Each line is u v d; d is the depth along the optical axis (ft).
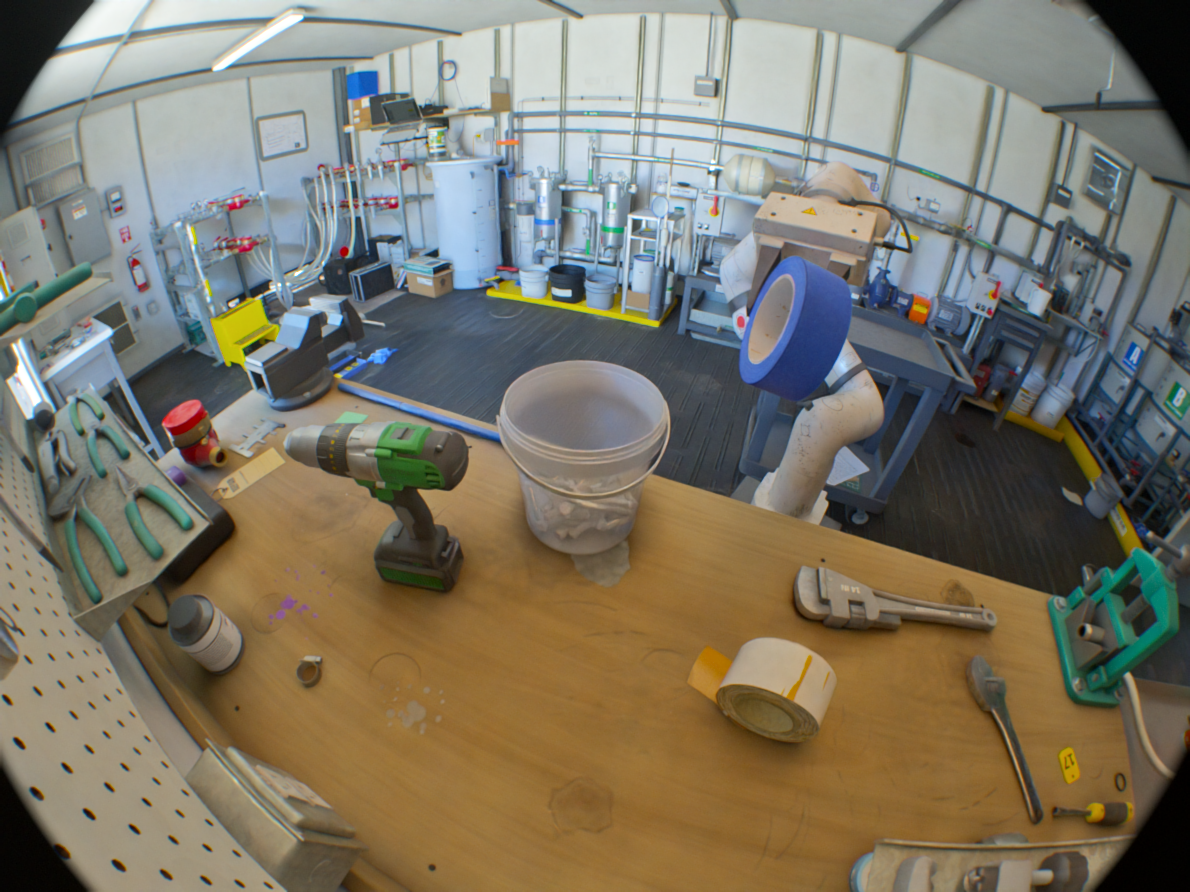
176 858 0.249
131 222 7.111
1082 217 5.644
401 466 1.260
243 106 8.677
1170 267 4.416
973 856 0.392
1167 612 0.750
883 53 6.148
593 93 9.530
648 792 1.140
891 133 7.291
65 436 1.141
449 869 0.908
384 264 11.965
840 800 1.056
